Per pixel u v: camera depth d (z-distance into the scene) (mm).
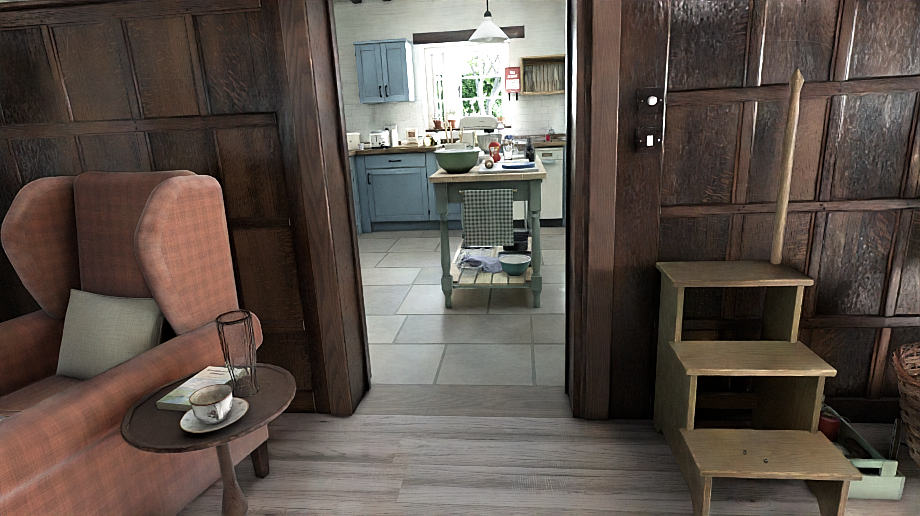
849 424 1826
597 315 1953
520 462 1843
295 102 1863
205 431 1088
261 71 1872
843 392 1958
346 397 2166
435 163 5499
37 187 1683
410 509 1647
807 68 1683
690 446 1538
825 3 1629
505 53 5927
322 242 1994
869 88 1668
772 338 1797
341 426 2116
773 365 1539
